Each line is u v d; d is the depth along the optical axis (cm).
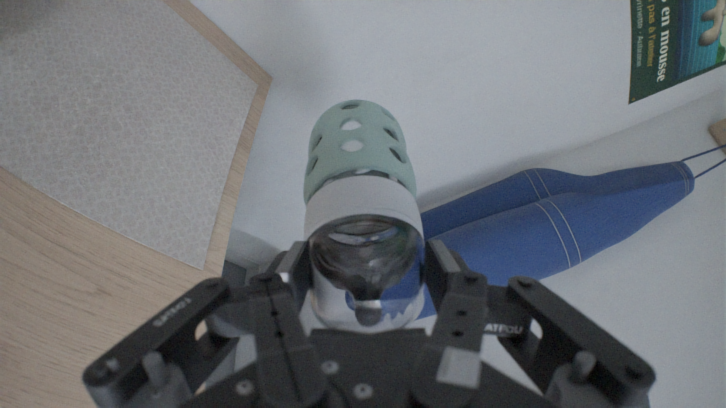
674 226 43.8
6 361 9.8
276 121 59.0
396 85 52.8
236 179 35.1
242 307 9.4
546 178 64.5
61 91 18.3
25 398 9.8
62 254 16.2
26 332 12.0
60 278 15.6
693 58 38.8
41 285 14.1
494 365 55.4
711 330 30.5
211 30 38.7
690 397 27.8
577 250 50.4
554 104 55.0
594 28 39.8
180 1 34.3
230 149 35.4
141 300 20.8
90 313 16.8
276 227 94.0
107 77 22.8
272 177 73.6
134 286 20.7
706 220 39.0
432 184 77.6
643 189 44.8
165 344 6.5
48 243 15.5
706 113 44.6
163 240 24.3
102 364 5.0
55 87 17.8
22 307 12.3
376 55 47.7
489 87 52.6
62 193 17.2
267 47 45.4
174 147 28.3
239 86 40.5
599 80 48.8
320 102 55.6
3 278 11.6
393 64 49.2
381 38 45.0
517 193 67.3
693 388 28.2
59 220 16.7
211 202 30.5
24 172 14.6
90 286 17.5
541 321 7.5
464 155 68.6
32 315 12.8
